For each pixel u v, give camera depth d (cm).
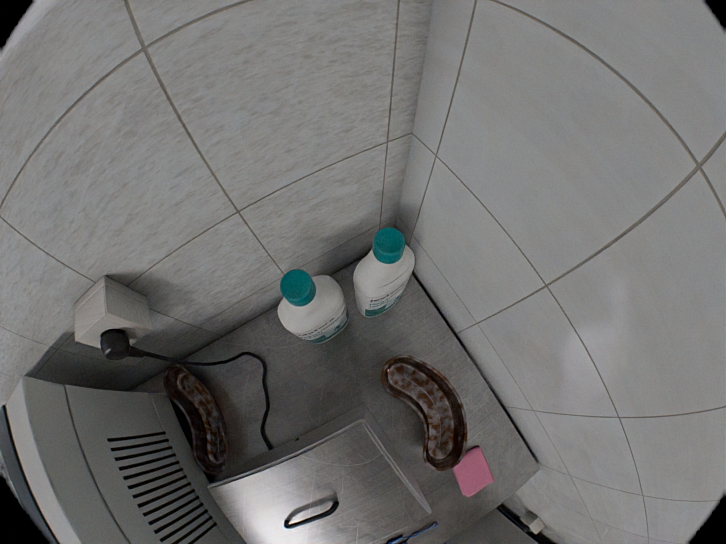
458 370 47.9
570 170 15.4
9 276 7.1
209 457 37.9
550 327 25.2
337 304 35.8
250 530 20.3
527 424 38.8
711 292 6.0
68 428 12.2
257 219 29.5
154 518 15.6
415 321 52.0
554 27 9.3
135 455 22.1
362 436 27.5
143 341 32.8
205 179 20.6
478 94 19.3
